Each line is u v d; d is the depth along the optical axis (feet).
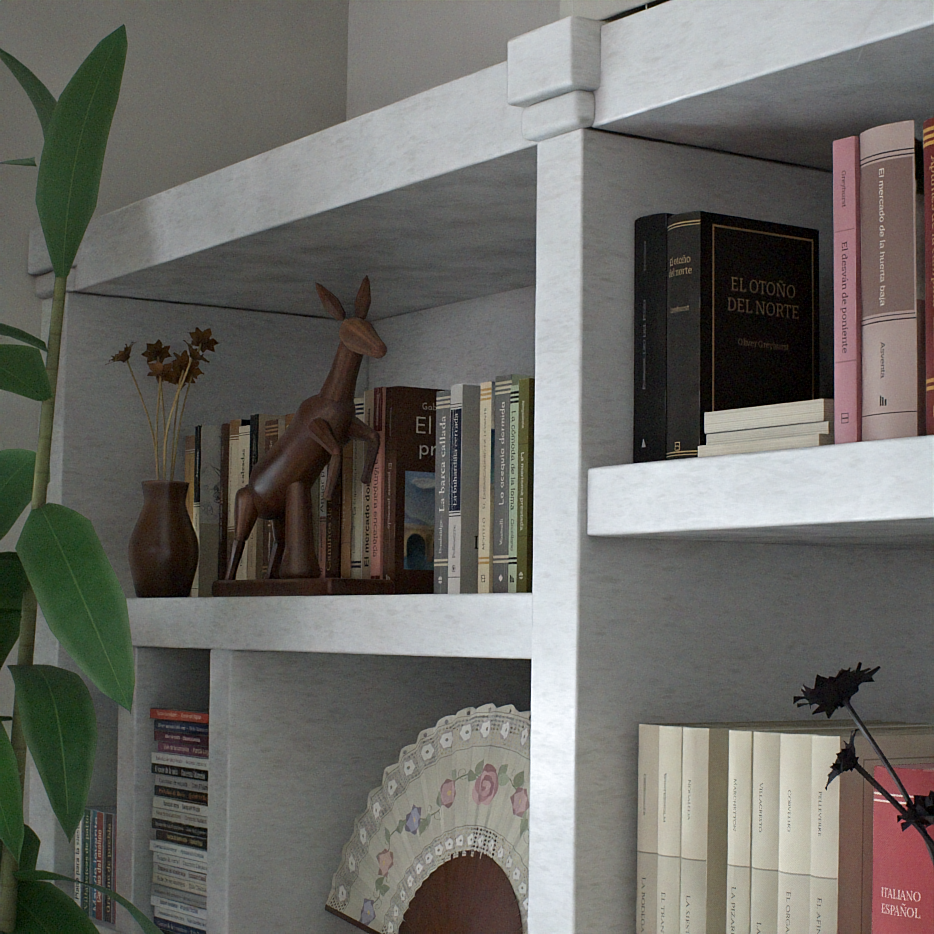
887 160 4.156
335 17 8.143
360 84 8.068
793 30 4.245
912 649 5.268
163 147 7.717
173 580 6.854
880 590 5.219
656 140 5.143
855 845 4.202
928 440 3.880
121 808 6.695
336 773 6.294
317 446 6.099
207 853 6.184
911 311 4.099
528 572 5.595
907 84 4.364
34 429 7.386
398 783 6.062
